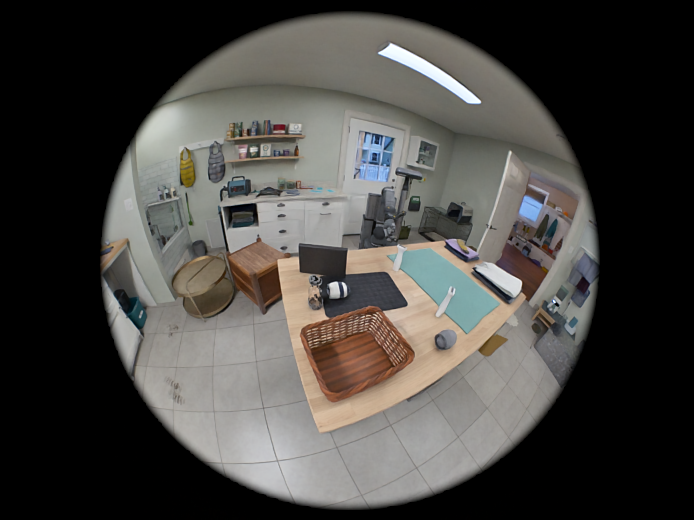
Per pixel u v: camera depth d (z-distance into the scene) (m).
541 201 3.454
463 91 1.022
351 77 1.395
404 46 0.663
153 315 1.205
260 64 0.929
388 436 0.838
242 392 0.964
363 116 2.216
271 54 0.791
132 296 1.093
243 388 0.993
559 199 2.815
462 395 1.067
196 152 1.592
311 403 0.375
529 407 0.768
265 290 1.572
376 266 0.955
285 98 1.705
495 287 0.836
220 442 0.583
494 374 1.188
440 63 0.760
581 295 1.119
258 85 1.444
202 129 1.460
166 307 1.360
